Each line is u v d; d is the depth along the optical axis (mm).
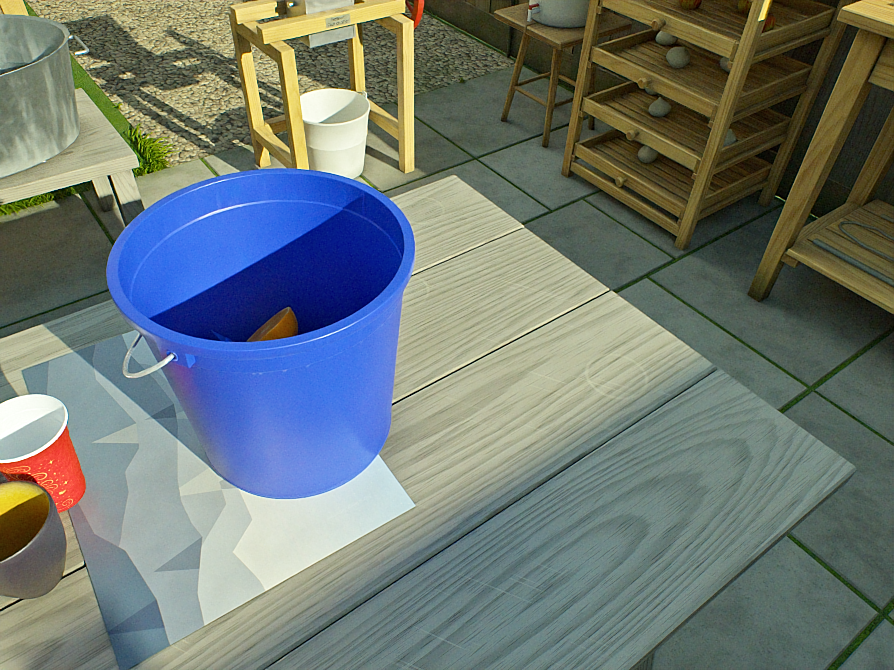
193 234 710
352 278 777
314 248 771
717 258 2341
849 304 2187
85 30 3585
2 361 857
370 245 731
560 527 711
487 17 3541
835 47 2180
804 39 2088
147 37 3550
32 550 586
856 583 1513
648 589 666
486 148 2833
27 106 1778
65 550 642
